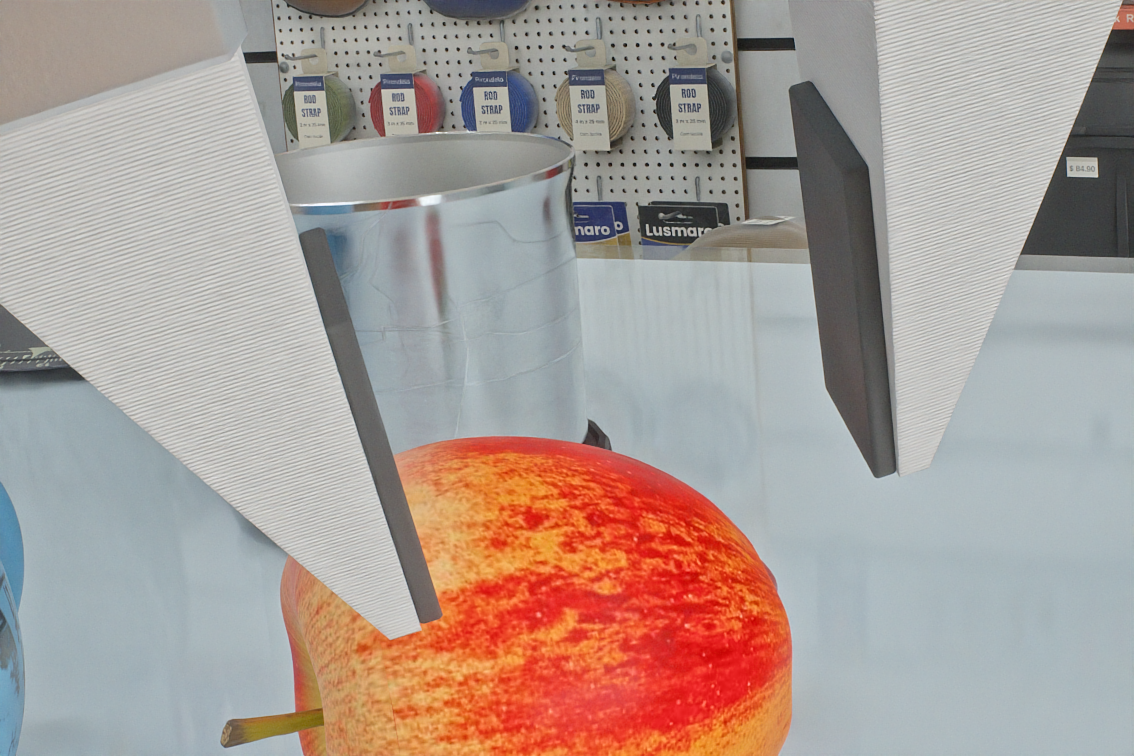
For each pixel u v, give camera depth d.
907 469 0.179
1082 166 1.625
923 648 0.433
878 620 0.449
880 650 0.434
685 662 0.301
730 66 1.986
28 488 0.585
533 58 2.069
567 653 0.294
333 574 0.168
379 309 0.495
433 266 0.494
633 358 0.662
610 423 0.600
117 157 0.135
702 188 2.031
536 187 0.504
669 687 0.299
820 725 0.403
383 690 0.293
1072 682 0.410
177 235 0.141
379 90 2.111
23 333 0.727
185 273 0.143
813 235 0.174
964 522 0.501
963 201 0.159
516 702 0.291
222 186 0.139
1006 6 0.147
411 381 0.500
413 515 0.304
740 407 0.604
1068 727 0.391
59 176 0.135
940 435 0.177
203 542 0.532
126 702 0.439
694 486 0.543
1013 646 0.429
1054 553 0.476
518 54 2.075
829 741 0.396
